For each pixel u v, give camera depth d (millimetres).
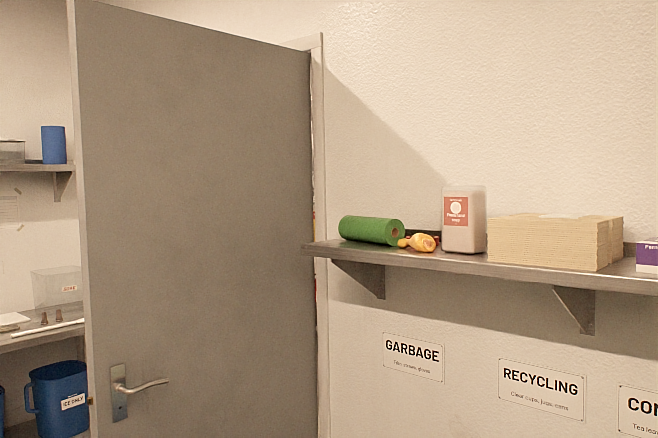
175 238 1530
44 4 2988
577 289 1280
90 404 1369
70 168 2872
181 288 1551
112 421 1402
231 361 1703
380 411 1832
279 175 1838
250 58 1721
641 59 1234
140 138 1436
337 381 1960
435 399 1678
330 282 1949
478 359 1568
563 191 1372
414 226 1686
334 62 1863
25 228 2957
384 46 1716
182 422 1569
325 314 1958
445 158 1595
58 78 3057
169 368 1529
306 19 1939
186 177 1551
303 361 1963
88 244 1337
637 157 1253
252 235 1753
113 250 1388
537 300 1437
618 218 1210
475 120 1522
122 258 1408
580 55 1322
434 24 1589
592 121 1314
